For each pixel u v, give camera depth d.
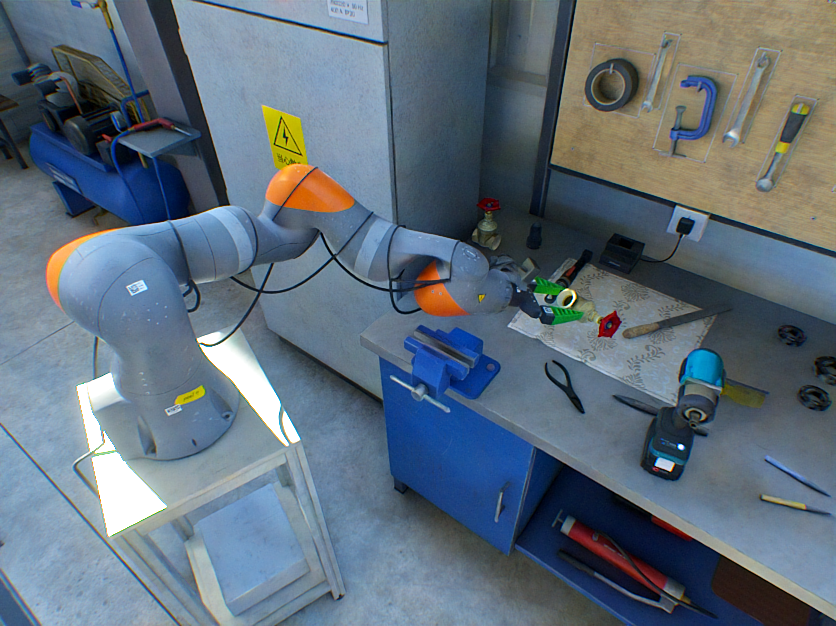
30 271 3.001
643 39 1.268
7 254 3.121
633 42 1.284
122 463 1.102
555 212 1.908
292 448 1.148
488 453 1.414
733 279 1.646
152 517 1.027
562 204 1.872
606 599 1.537
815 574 0.950
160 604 1.740
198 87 1.725
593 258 1.609
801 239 1.299
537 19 1.587
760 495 1.053
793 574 0.951
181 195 2.846
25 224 3.343
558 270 1.571
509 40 1.675
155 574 1.137
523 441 1.284
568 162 1.565
